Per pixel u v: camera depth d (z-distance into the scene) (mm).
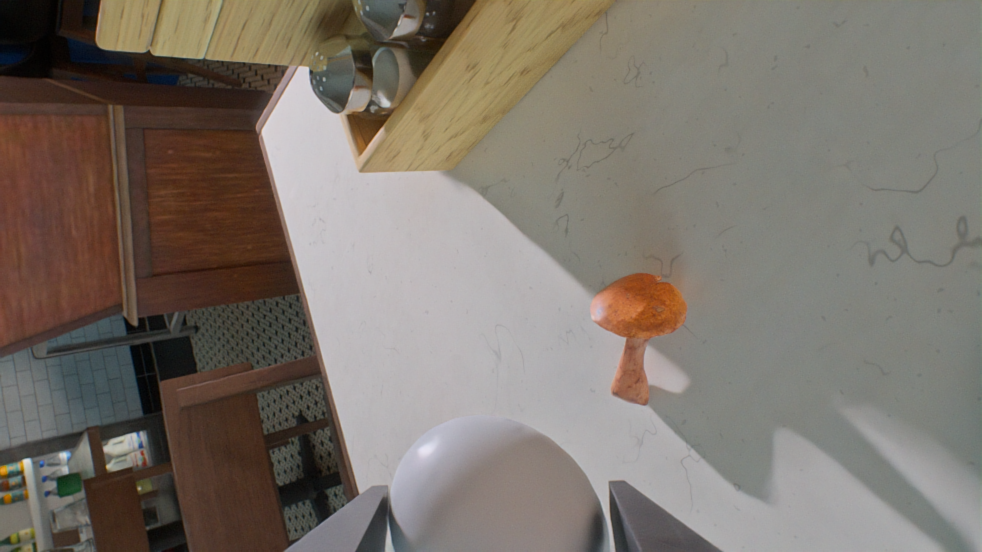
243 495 798
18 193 1260
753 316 251
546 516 183
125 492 1548
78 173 1331
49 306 1348
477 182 372
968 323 198
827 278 228
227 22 302
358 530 175
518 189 346
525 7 265
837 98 219
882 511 223
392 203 444
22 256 1290
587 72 301
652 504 186
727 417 265
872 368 220
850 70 215
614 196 297
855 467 228
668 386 286
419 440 205
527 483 186
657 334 257
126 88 1913
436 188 403
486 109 333
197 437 789
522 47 292
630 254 294
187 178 1472
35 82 1851
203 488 779
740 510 265
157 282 1480
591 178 306
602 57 293
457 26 272
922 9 198
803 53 226
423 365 438
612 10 286
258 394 2912
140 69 2672
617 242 299
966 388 200
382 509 199
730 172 252
